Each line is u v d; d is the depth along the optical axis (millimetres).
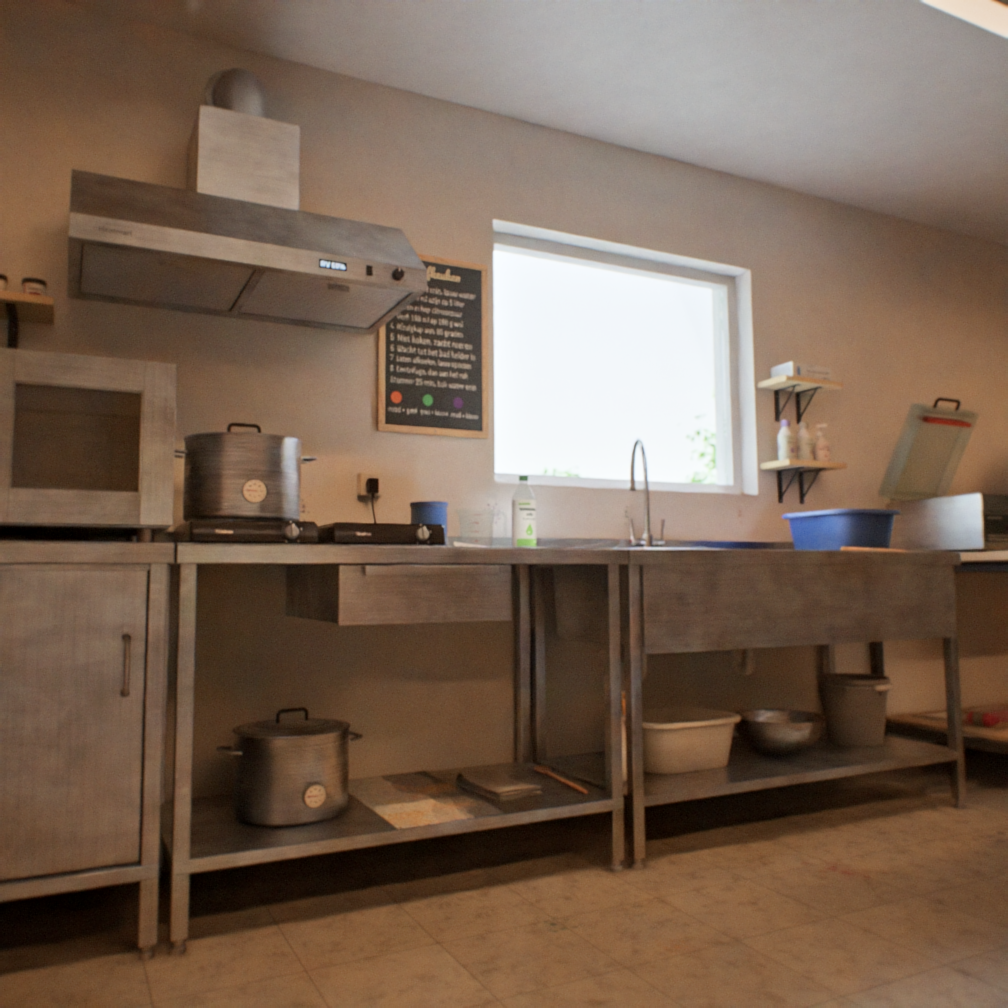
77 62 2562
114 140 2590
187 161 2660
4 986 1777
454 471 2993
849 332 3924
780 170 3653
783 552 2774
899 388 4041
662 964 1856
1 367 1914
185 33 2710
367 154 2949
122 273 2313
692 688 3365
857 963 1854
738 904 2193
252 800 2203
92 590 1930
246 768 2222
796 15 2645
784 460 3498
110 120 2590
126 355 2554
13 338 2422
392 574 2155
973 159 3569
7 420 1910
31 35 2513
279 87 2831
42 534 2314
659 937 1995
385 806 2378
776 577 2759
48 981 1798
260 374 2724
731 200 3672
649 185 3482
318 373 2808
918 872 2420
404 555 2203
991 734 3314
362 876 2421
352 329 2831
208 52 2738
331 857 2589
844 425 3859
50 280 2480
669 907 2176
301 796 2202
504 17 2644
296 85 2858
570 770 2820
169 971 1840
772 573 2753
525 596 2996
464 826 2244
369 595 2159
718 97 3094
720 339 3762
